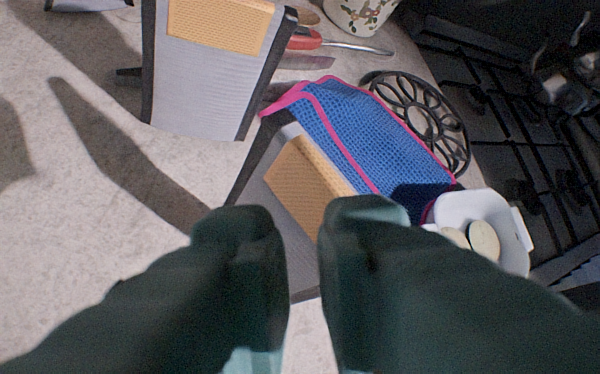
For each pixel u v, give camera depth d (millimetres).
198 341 55
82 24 325
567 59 620
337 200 105
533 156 671
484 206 415
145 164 286
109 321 50
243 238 92
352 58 470
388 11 462
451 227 377
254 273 74
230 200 246
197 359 54
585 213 678
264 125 165
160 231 267
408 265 66
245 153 331
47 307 209
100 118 288
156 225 267
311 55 438
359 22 473
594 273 2109
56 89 282
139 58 333
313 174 158
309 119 366
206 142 320
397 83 467
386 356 67
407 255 73
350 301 74
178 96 258
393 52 494
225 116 284
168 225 271
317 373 262
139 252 253
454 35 672
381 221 91
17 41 286
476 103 634
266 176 185
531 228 549
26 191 236
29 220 228
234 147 329
